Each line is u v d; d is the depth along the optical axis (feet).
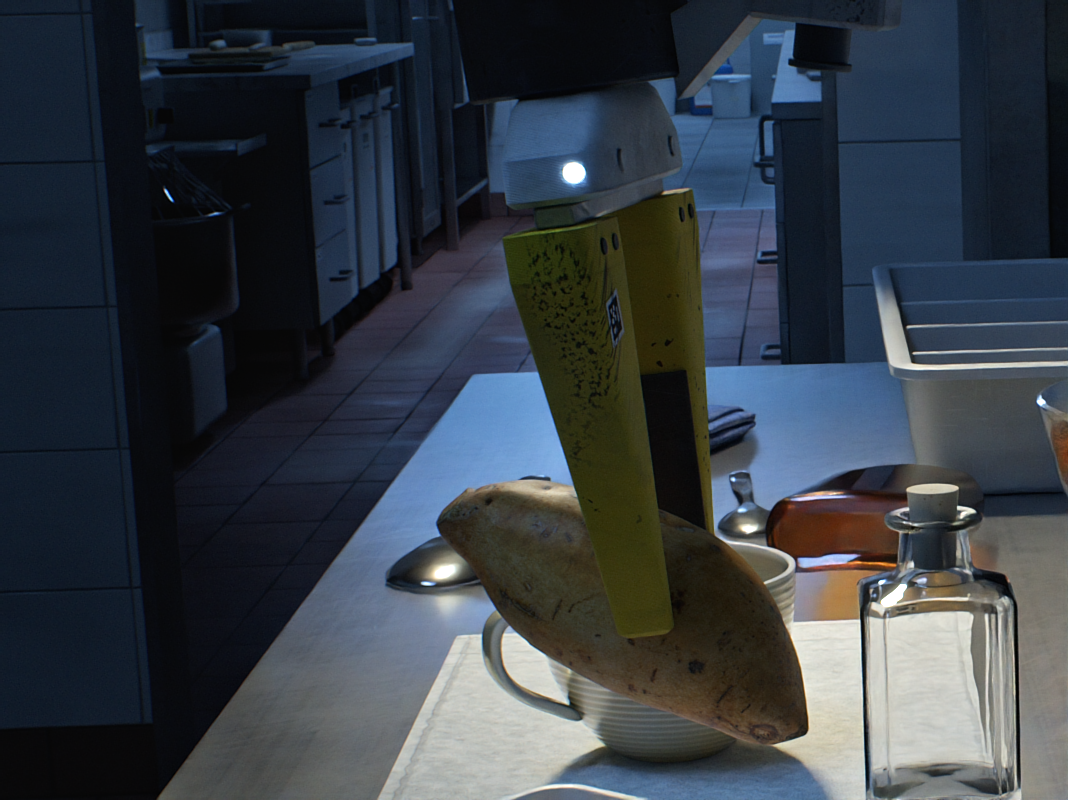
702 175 45.008
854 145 12.617
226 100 24.378
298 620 4.654
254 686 4.250
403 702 4.145
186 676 13.342
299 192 24.585
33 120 12.337
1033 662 4.299
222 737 3.982
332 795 3.704
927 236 12.725
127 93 12.579
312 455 21.418
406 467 5.970
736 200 40.760
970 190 11.892
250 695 4.200
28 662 12.831
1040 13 10.543
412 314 29.246
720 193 41.878
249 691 4.222
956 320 6.684
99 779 12.969
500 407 6.700
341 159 26.239
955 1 12.519
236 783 3.765
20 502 12.678
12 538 12.709
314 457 21.338
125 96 12.540
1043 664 4.286
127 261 12.476
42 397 12.588
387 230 30.143
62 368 12.568
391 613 4.690
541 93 2.329
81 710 12.895
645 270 2.542
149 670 12.859
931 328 6.279
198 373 21.361
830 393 6.807
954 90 12.599
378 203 29.791
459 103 34.701
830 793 3.649
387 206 30.177
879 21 2.333
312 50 29.352
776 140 19.264
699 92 59.184
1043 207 10.694
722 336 27.215
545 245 2.226
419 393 24.227
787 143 19.267
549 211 2.268
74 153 12.379
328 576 4.970
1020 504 5.467
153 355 12.901
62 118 12.344
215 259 21.230
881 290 6.585
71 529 12.720
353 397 24.066
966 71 11.887
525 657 4.362
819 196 19.358
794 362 19.583
